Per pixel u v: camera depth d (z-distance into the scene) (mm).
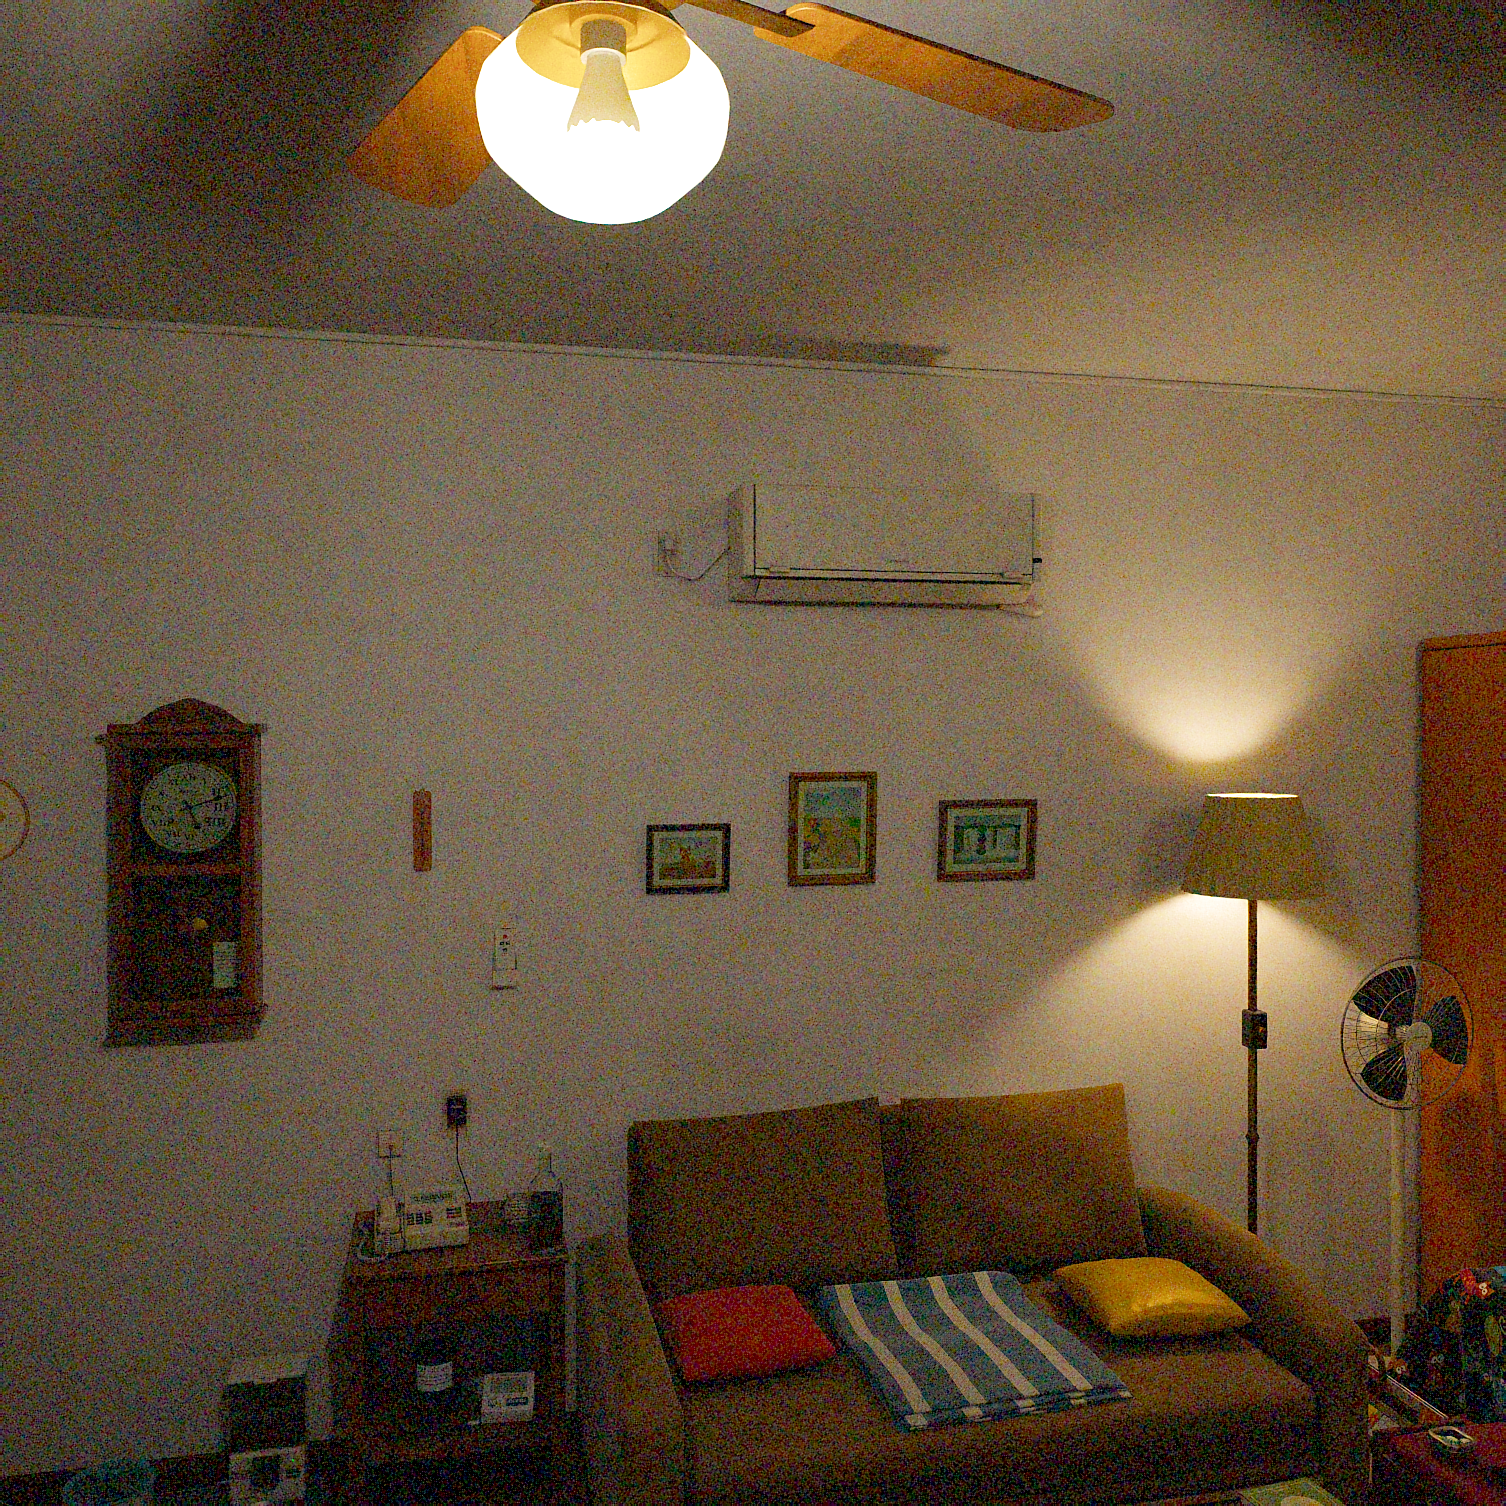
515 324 3173
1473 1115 3703
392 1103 3283
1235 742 3783
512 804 3340
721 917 3460
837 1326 3027
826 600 3454
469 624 3312
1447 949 3796
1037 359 3492
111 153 2222
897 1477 2566
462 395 3303
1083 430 3671
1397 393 3865
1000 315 3117
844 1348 2954
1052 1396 2710
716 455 3446
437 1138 3308
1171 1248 3368
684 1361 2774
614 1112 3404
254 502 3199
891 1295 3158
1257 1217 3814
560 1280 2983
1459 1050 3608
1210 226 2566
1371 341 3340
